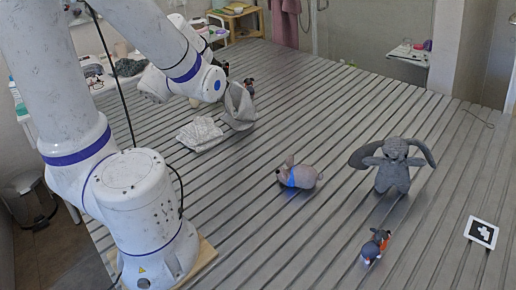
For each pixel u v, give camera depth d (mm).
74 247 1449
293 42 2203
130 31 605
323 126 1193
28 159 1657
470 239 713
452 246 691
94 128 645
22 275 1324
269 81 1549
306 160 1025
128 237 572
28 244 1464
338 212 821
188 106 1365
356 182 919
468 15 1451
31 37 518
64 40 577
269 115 1281
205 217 820
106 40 1891
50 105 564
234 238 757
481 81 2147
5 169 1580
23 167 1643
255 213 835
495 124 1109
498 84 2172
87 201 595
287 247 729
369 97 1363
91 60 1644
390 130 1142
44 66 542
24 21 505
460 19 1381
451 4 1392
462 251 676
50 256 1404
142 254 593
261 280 651
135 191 554
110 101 1417
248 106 1189
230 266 684
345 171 966
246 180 951
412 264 661
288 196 885
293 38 2185
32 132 1323
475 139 1045
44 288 1270
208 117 1261
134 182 574
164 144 1123
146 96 890
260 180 955
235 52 1905
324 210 831
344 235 751
